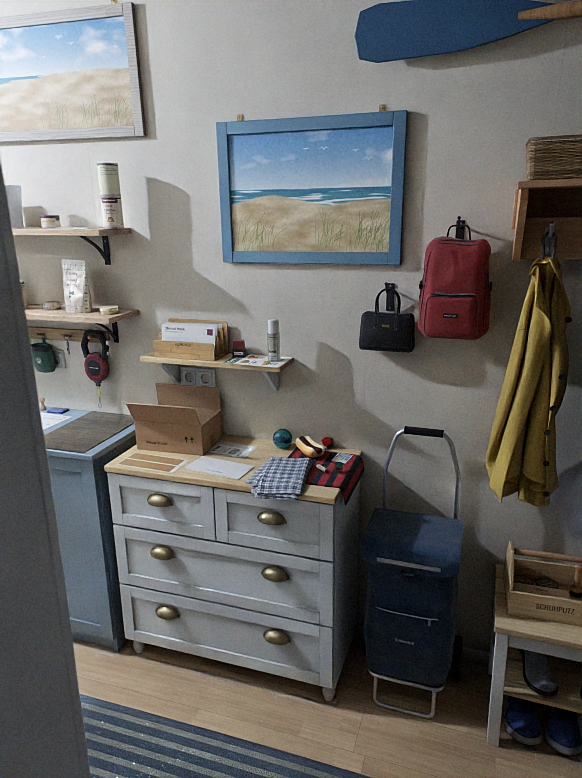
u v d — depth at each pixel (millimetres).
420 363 2049
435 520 2052
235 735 2011
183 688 2206
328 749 1956
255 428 2334
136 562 2214
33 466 622
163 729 2035
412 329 1960
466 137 1809
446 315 1805
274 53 1918
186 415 2119
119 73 2089
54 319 2246
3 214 559
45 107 2217
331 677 2062
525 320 1719
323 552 1929
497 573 2094
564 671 2029
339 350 2130
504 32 1658
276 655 2124
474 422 2048
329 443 2212
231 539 2034
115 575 2320
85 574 2307
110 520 2256
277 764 1903
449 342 1997
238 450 2222
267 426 2314
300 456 2152
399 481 2201
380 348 2001
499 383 1983
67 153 2256
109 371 2482
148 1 2001
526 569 2030
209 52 1983
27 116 2252
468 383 2016
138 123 2108
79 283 2258
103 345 2394
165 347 2197
